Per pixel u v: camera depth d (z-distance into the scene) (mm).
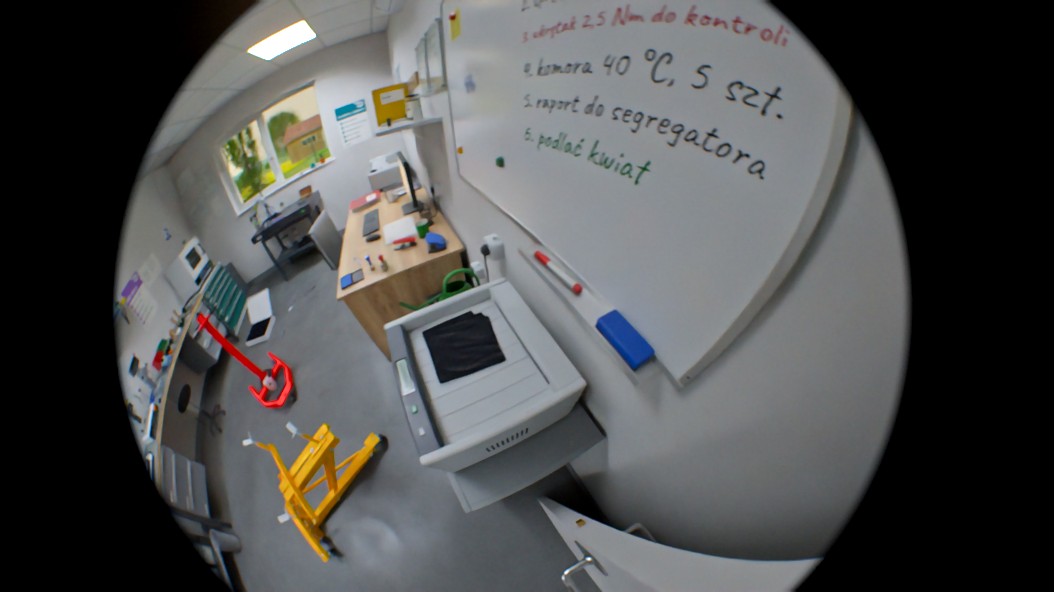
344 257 1297
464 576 717
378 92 1098
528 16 198
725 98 98
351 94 1758
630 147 227
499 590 660
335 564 601
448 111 731
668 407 343
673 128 165
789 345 132
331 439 815
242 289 2192
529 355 541
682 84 125
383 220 1582
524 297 793
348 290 1085
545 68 257
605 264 367
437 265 1270
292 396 1373
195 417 785
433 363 535
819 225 76
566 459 543
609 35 143
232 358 1537
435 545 839
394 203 1785
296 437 1156
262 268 2440
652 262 279
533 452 561
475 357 545
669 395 335
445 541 862
